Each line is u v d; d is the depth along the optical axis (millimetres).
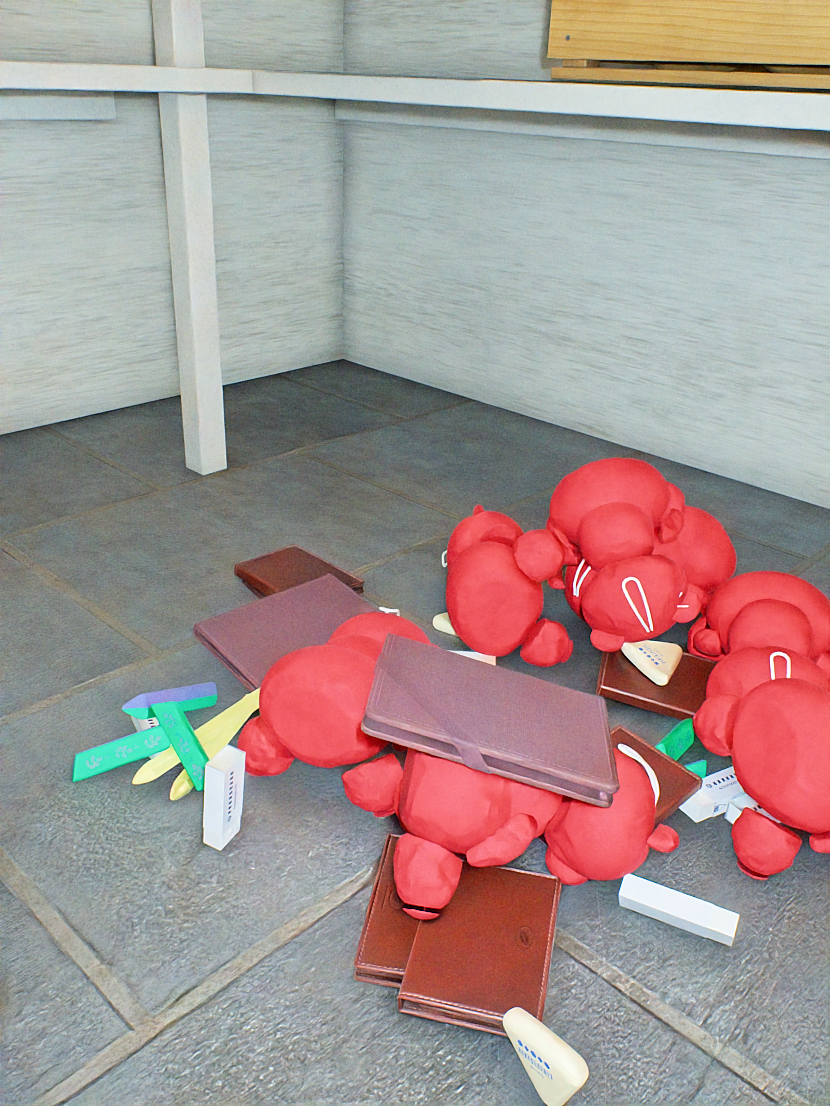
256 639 774
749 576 763
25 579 917
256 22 1336
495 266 1377
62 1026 494
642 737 730
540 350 1367
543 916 540
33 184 1191
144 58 1239
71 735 707
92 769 659
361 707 611
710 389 1203
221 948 541
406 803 539
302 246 1522
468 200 1376
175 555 973
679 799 624
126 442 1258
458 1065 482
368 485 1157
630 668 766
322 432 1321
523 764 511
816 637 736
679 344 1214
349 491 1138
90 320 1305
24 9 1118
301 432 1318
